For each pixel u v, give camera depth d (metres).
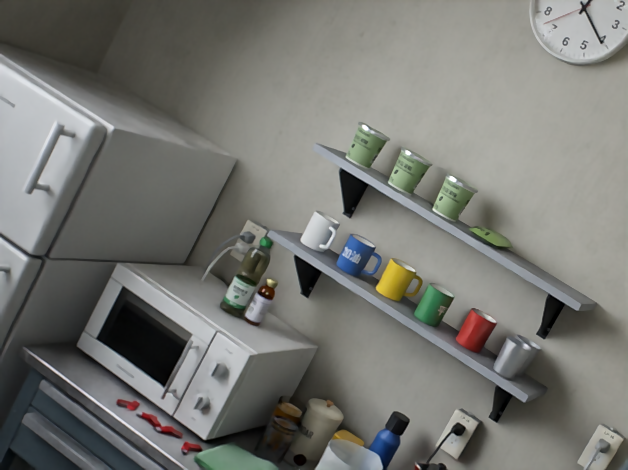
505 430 2.547
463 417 2.535
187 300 2.408
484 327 2.426
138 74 2.900
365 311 2.670
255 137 2.781
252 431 2.545
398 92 2.655
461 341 2.438
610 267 2.475
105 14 2.848
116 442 2.224
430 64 2.630
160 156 2.448
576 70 2.512
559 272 2.514
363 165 2.548
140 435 2.210
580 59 2.470
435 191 2.618
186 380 2.338
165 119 2.720
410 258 2.635
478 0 2.593
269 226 2.762
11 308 2.264
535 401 2.525
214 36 2.827
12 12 2.562
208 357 2.321
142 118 2.546
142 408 2.337
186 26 2.855
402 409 2.632
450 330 2.540
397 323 2.642
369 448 2.542
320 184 2.718
